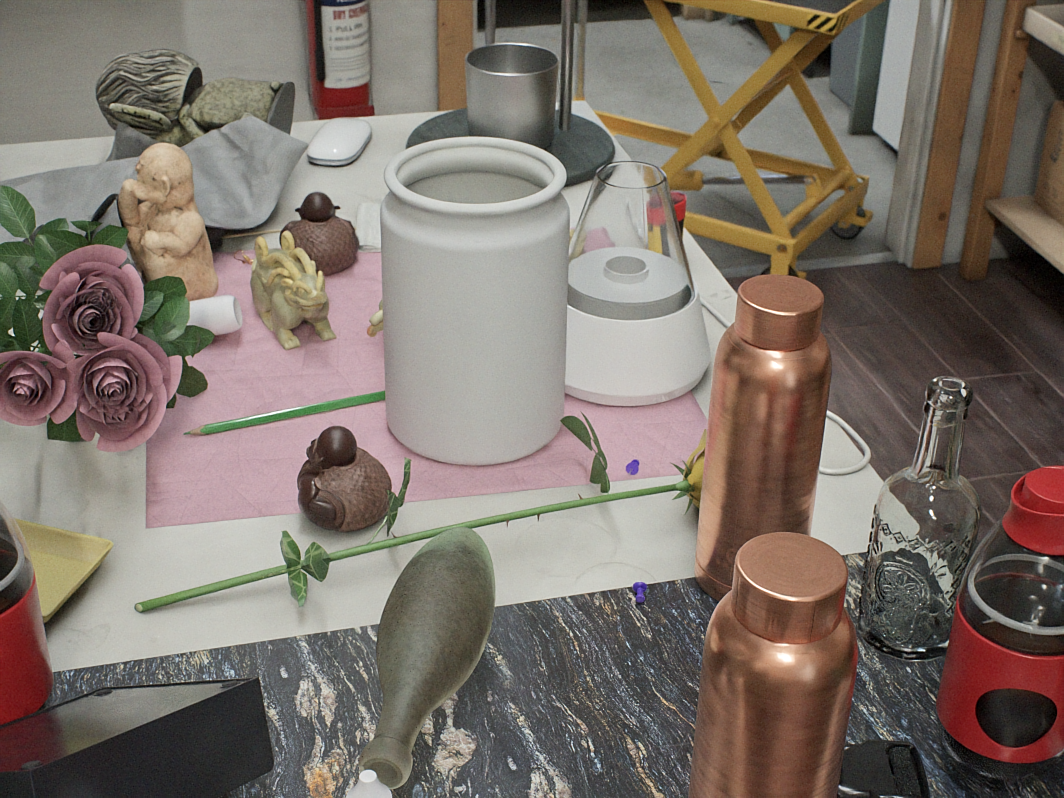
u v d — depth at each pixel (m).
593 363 1.279
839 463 1.231
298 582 1.058
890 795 0.911
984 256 3.416
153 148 1.362
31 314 1.158
